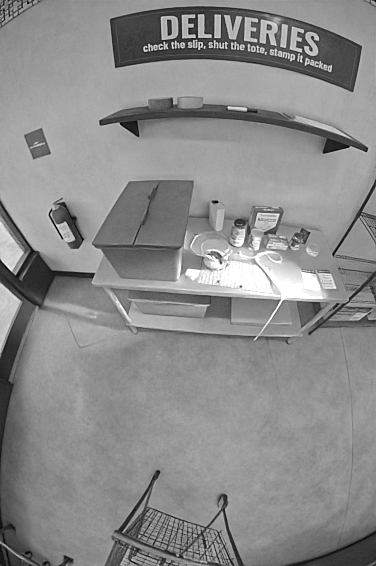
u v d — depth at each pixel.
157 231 0.848
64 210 1.287
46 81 0.563
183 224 0.871
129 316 1.623
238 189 1.167
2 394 1.239
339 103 0.597
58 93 0.646
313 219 1.260
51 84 0.588
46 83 0.573
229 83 0.655
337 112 0.643
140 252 0.855
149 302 1.380
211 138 0.917
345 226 1.247
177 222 0.880
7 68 0.388
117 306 1.334
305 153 0.893
